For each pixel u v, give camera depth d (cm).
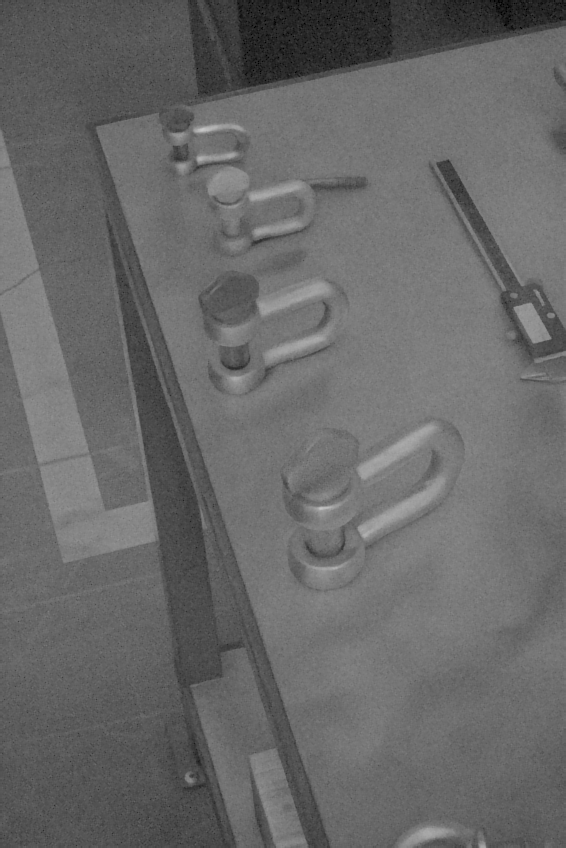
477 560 125.5
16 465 243.0
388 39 243.8
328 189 149.5
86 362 253.8
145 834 207.8
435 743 116.7
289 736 118.1
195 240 146.7
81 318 259.1
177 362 138.6
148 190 150.7
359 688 119.6
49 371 253.0
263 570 126.0
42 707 219.2
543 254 143.4
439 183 149.1
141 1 303.9
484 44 159.8
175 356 139.0
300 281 143.1
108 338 256.4
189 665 199.9
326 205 148.3
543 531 126.6
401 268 143.3
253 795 187.8
